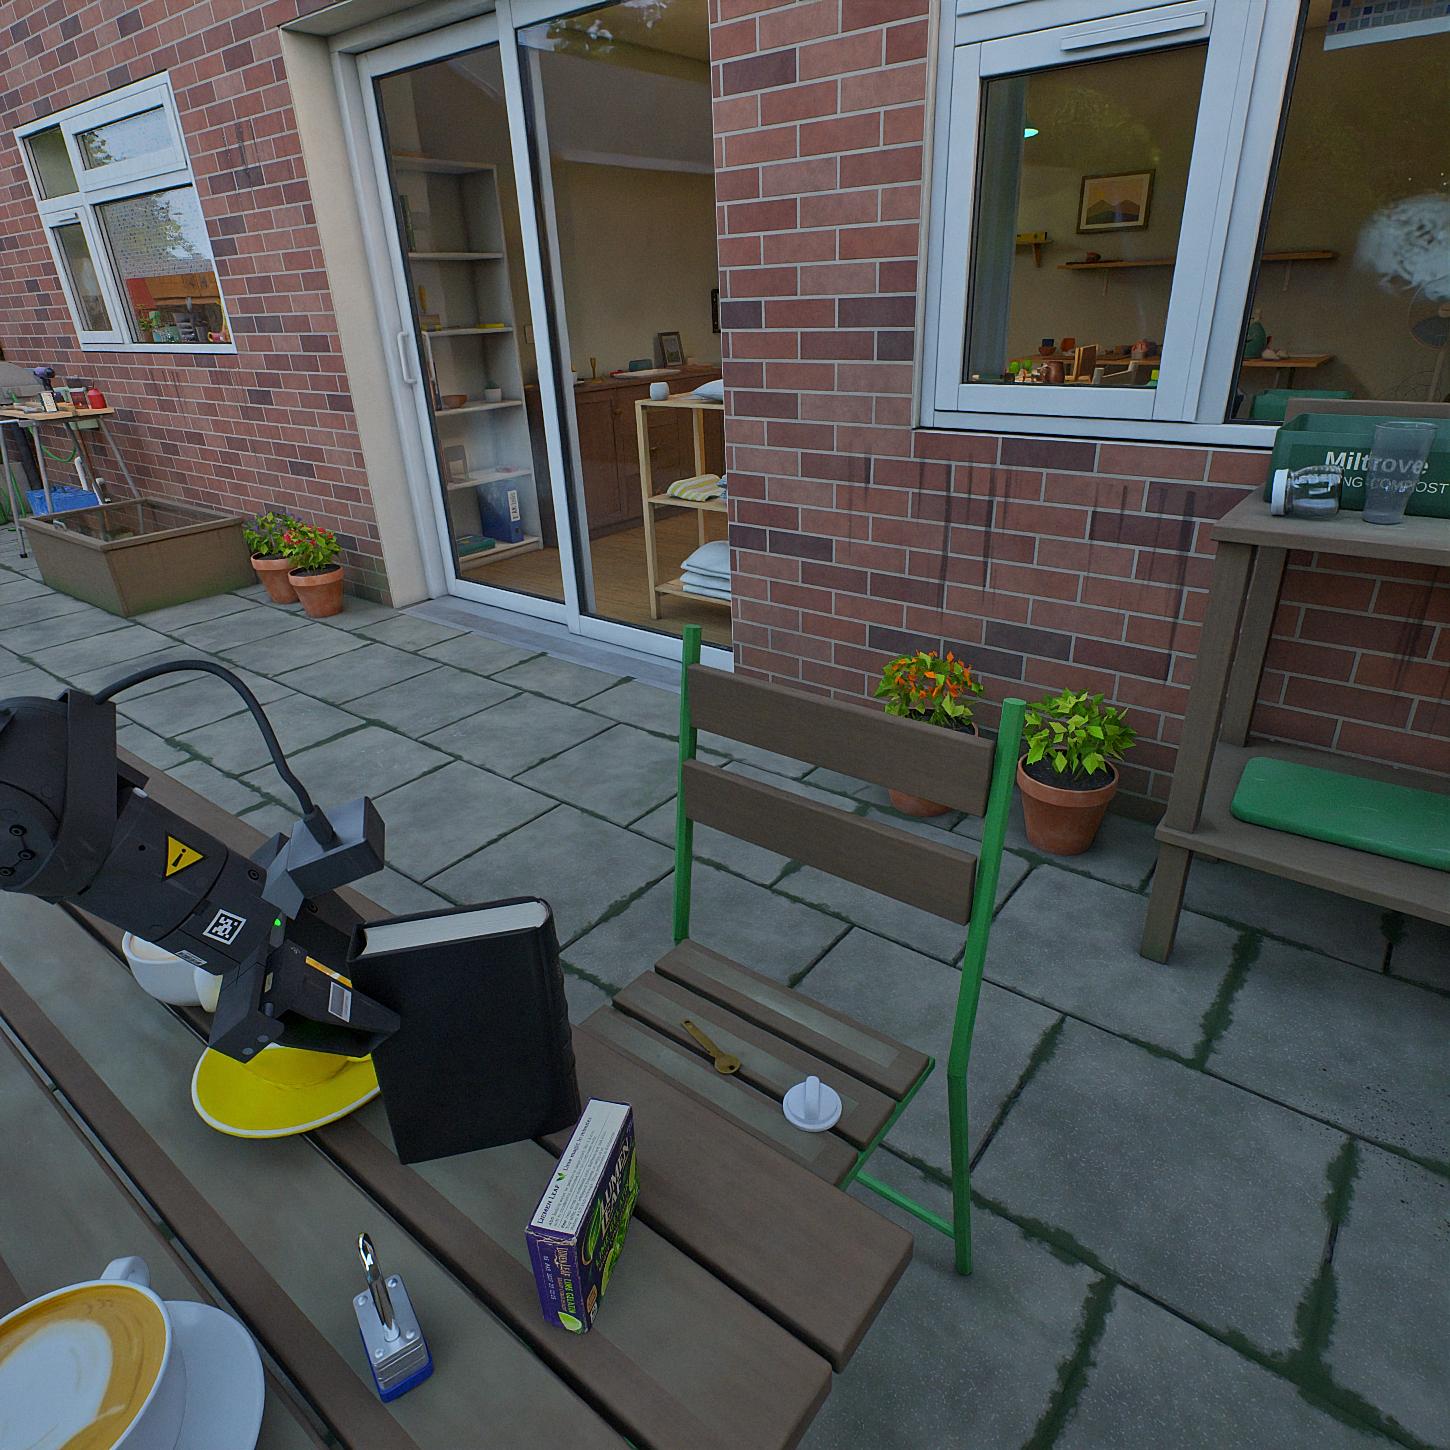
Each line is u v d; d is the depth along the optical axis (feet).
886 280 7.079
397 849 7.420
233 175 11.924
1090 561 6.881
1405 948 5.921
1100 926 6.230
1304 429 5.532
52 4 13.179
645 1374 1.503
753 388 8.174
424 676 10.832
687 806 3.752
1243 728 6.363
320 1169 1.883
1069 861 6.933
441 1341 1.563
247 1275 1.682
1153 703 6.968
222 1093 2.007
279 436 13.560
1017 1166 4.565
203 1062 2.072
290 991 1.494
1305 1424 3.500
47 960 2.526
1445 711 5.836
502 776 8.528
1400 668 5.902
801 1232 1.720
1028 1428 3.520
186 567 13.824
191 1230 1.768
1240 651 6.198
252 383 13.497
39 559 14.883
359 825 1.558
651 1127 1.949
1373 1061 5.087
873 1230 1.719
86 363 16.913
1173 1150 4.617
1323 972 5.745
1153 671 6.883
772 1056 3.289
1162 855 5.598
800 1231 1.722
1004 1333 3.840
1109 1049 5.232
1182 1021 5.410
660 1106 1.998
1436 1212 4.266
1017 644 7.484
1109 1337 3.814
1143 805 7.308
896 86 6.533
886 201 6.865
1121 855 6.981
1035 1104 4.902
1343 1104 4.832
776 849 3.515
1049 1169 4.543
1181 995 5.606
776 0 6.838
